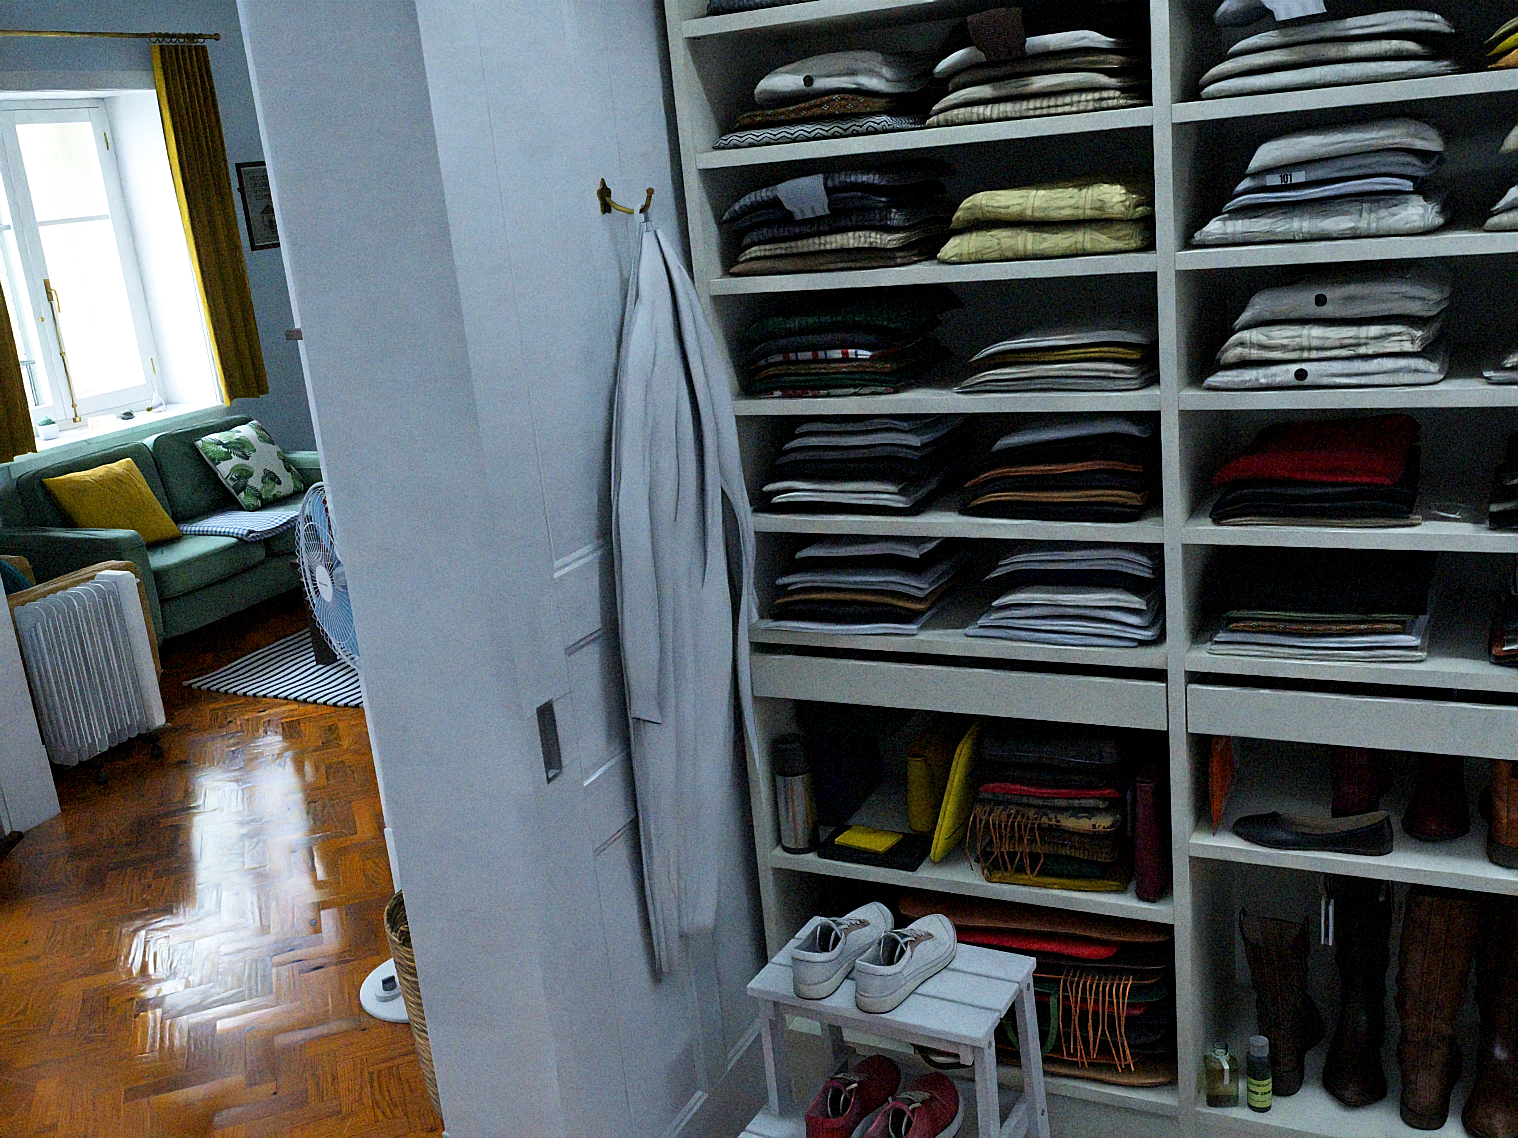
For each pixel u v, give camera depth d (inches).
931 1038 89.24
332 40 78.60
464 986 94.73
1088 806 95.79
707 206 95.81
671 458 88.86
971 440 103.47
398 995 132.77
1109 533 89.05
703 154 93.90
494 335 80.12
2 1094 126.03
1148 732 108.11
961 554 102.33
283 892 157.20
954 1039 87.18
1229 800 97.22
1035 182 100.53
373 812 174.88
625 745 93.75
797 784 104.99
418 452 83.95
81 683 190.18
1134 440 91.19
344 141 80.12
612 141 89.65
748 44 99.97
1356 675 84.89
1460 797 90.61
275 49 80.43
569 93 86.12
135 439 266.72
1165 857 95.32
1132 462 87.99
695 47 93.72
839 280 92.20
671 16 92.09
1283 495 84.48
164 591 231.64
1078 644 92.22
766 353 96.49
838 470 97.03
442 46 75.48
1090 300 101.12
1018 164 100.70
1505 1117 91.10
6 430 239.21
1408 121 76.85
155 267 280.94
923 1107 91.37
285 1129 117.34
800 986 91.43
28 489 237.43
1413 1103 93.05
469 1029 95.67
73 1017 136.98
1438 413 93.39
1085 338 88.12
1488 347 85.72
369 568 88.16
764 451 104.23
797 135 91.68
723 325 98.28
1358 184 78.44
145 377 284.87
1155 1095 99.16
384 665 89.86
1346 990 99.96
